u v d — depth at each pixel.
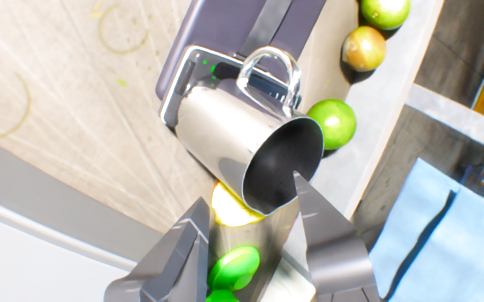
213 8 0.269
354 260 0.100
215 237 0.433
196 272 0.165
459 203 0.367
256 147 0.202
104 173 0.295
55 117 0.245
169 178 0.342
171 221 0.373
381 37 0.374
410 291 0.407
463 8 2.121
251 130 0.210
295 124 0.259
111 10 0.232
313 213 0.136
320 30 0.367
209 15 0.270
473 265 0.345
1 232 0.174
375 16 0.354
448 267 0.375
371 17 0.360
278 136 0.281
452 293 0.365
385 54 0.380
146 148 0.309
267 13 0.295
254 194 0.256
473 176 4.107
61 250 0.205
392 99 0.405
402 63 0.392
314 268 0.104
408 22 0.382
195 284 0.162
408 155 2.641
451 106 0.371
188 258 0.170
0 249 0.177
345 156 0.460
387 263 0.465
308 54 0.374
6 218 0.170
